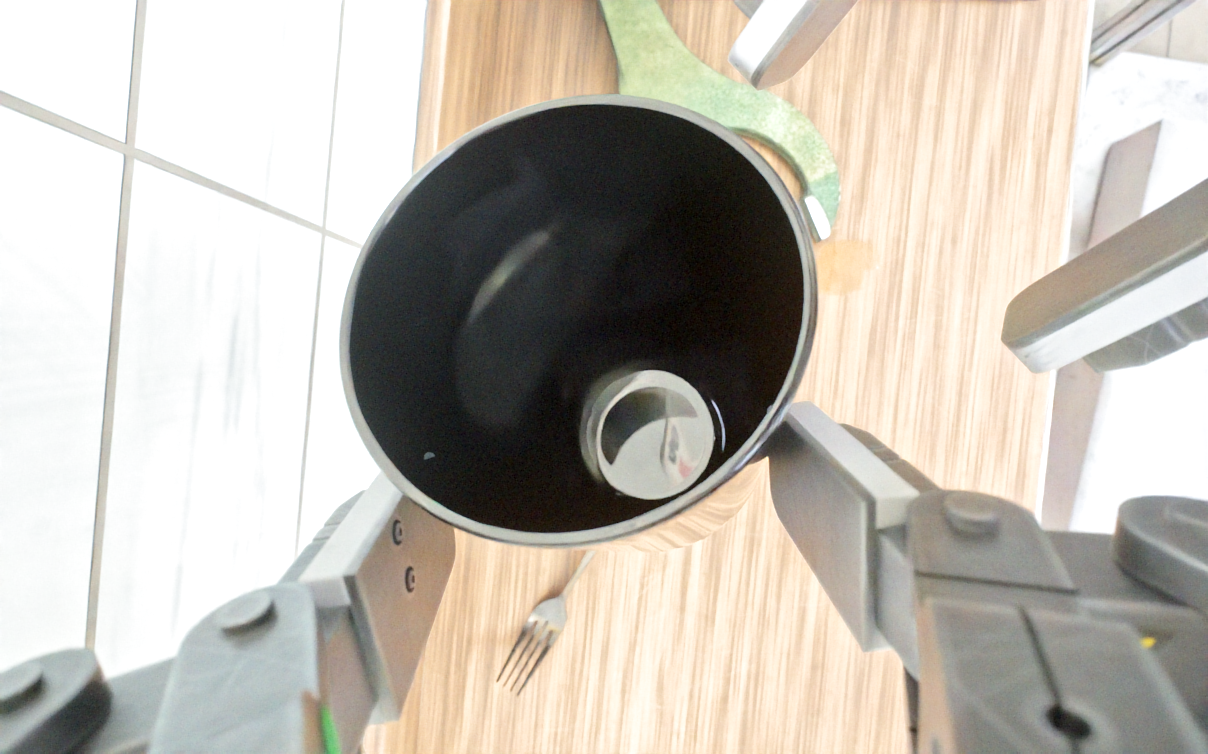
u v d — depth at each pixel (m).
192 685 0.051
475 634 0.412
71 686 0.052
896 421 0.388
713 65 0.396
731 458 0.074
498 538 0.076
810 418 0.092
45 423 0.157
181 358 0.199
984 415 0.383
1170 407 0.847
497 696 0.411
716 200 0.106
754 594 0.396
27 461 0.153
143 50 0.175
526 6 0.406
